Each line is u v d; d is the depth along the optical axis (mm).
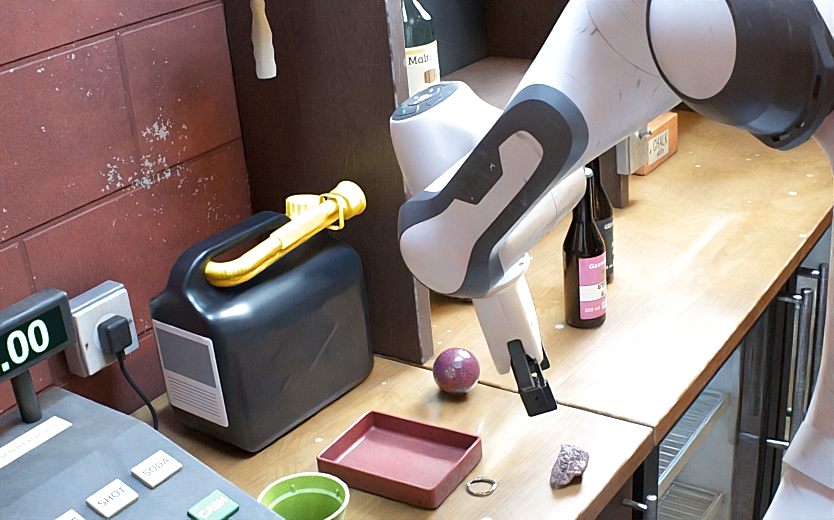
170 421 1398
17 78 1193
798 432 599
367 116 1365
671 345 1465
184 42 1396
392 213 1404
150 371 1447
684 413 1468
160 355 1312
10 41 1175
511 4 1908
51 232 1273
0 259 1217
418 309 1447
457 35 1891
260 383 1284
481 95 1725
